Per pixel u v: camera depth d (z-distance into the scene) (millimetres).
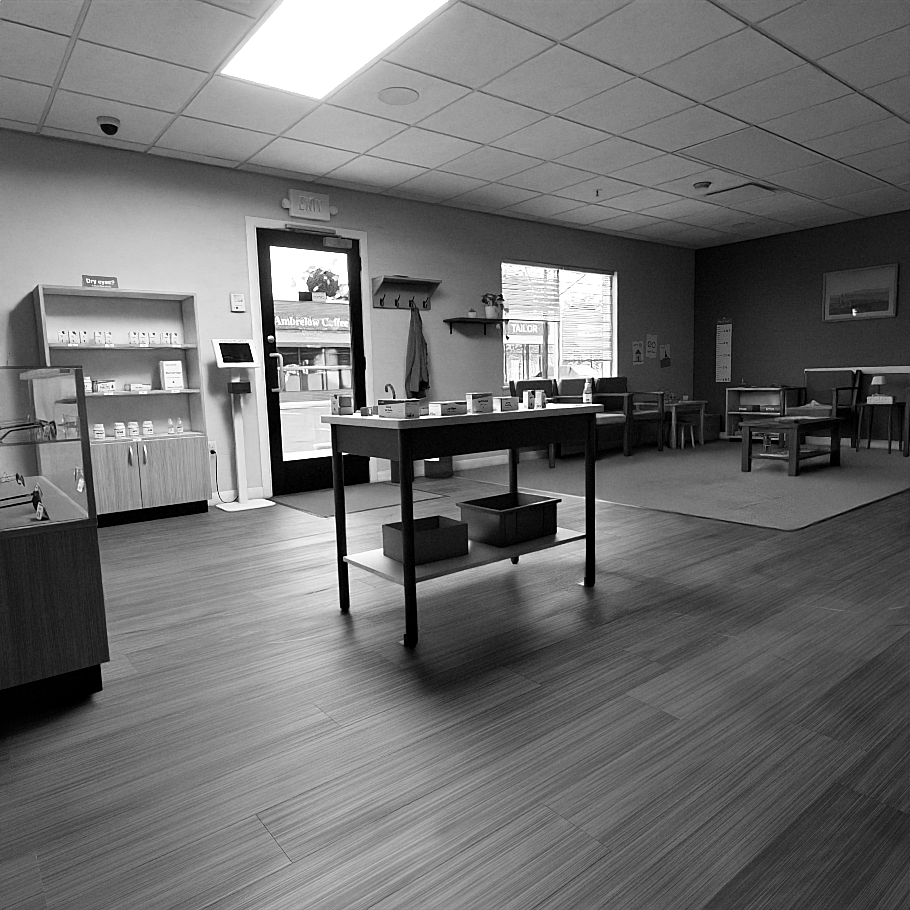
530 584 2775
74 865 1217
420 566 2322
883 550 3129
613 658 2032
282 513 4436
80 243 4168
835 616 2321
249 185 4807
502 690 1846
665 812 1316
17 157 3932
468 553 2464
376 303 5527
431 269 5875
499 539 2537
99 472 4048
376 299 5524
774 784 1394
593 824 1287
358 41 3007
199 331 4665
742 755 1502
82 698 1872
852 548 3179
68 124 3847
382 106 3723
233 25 2837
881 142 4572
